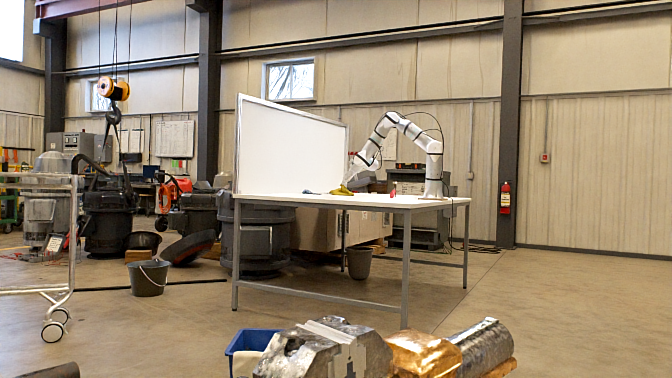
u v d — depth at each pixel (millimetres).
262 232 3919
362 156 3491
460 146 7568
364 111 8337
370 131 8282
